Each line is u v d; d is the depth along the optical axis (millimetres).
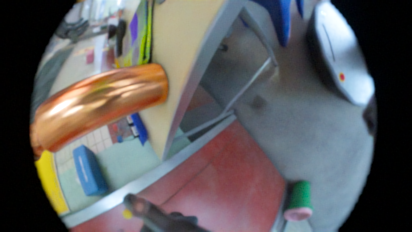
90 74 461
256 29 139
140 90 107
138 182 310
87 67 464
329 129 338
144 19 101
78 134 57
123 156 372
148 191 318
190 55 94
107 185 252
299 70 405
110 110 85
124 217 192
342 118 233
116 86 83
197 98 869
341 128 247
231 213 380
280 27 238
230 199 432
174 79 127
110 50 744
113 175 296
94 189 156
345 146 211
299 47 333
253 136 832
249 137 823
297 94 475
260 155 754
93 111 67
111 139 378
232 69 733
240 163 609
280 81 529
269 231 330
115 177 297
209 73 891
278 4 110
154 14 100
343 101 205
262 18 385
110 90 78
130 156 391
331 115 310
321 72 246
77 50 426
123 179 313
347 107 181
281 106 586
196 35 78
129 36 178
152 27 116
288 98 531
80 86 50
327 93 302
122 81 88
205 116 781
